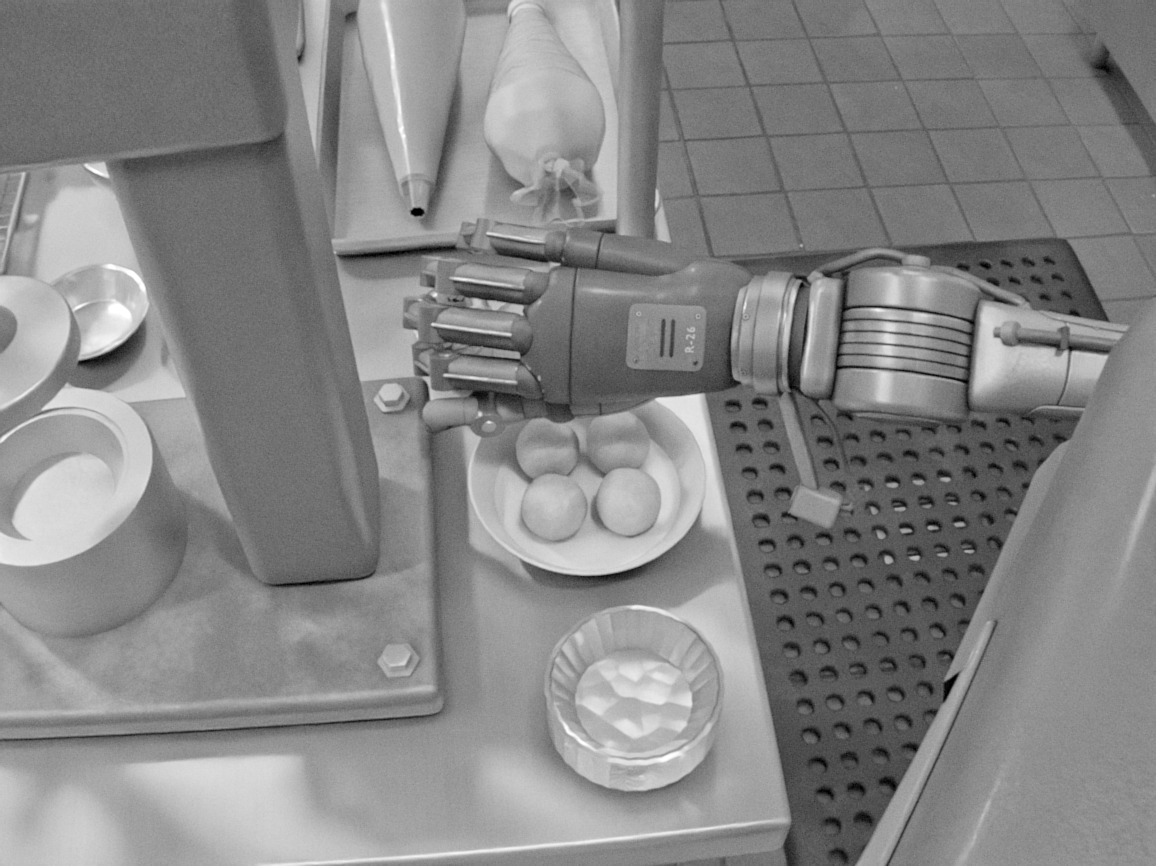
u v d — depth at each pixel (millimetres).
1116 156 2348
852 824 1537
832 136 2373
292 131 480
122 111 427
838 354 659
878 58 2533
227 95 428
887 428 1923
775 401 1958
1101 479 159
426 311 692
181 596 685
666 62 2521
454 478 765
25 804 634
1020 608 155
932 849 132
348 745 658
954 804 135
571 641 640
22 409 552
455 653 692
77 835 624
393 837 626
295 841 625
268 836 626
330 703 648
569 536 733
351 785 644
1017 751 134
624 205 801
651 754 603
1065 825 126
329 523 640
